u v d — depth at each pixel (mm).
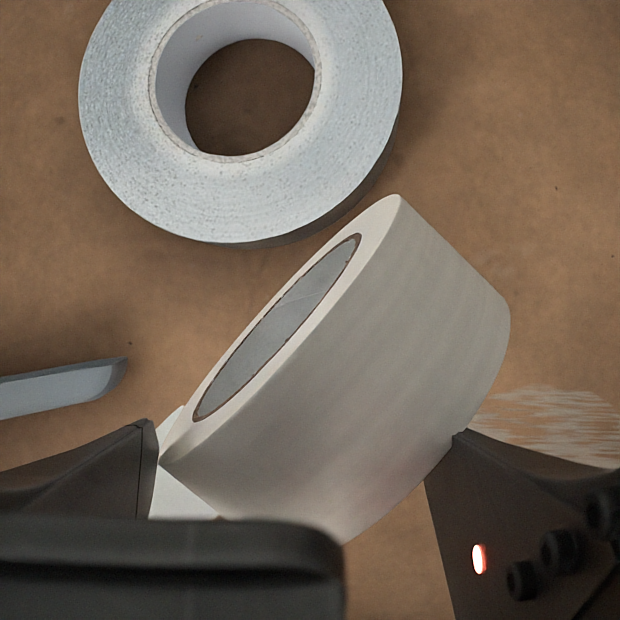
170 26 284
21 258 346
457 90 318
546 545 77
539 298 317
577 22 309
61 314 344
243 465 131
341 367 125
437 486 141
